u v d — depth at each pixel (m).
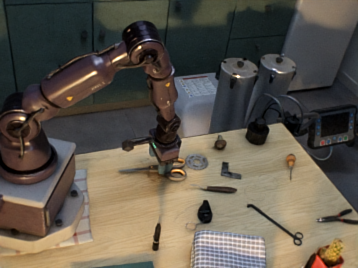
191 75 2.424
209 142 1.420
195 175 1.295
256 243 1.039
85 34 2.202
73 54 2.284
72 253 1.043
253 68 1.848
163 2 2.276
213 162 1.348
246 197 1.251
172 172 1.293
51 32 2.164
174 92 0.992
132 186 1.232
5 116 0.868
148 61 0.829
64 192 1.063
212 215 1.168
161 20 2.340
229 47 2.622
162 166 1.199
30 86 0.881
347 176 2.479
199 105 2.245
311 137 2.151
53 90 0.849
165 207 1.187
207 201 1.203
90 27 2.221
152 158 1.329
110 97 2.546
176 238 1.112
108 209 1.158
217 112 1.941
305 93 3.108
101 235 1.092
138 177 1.261
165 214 1.168
